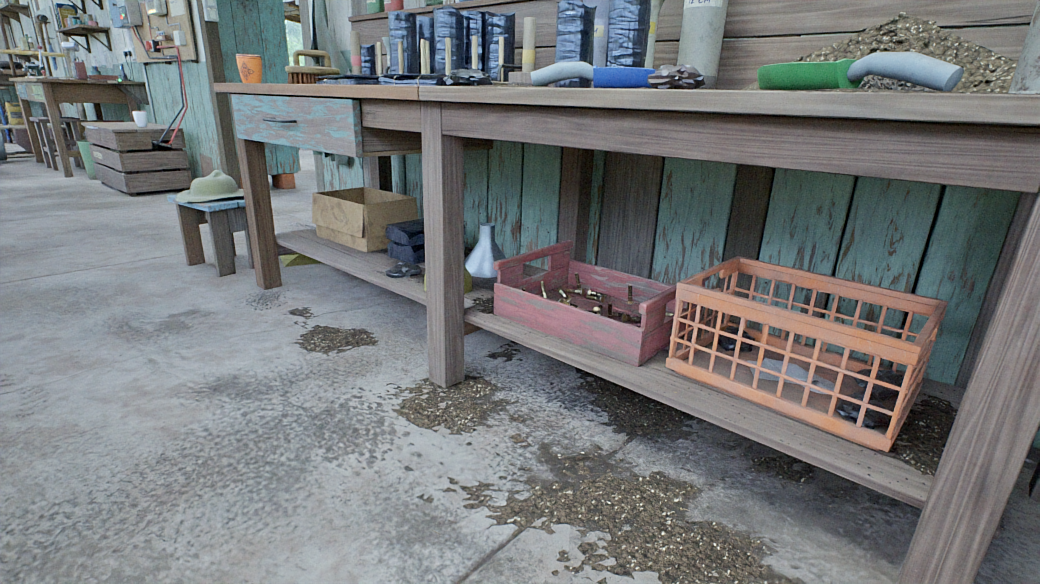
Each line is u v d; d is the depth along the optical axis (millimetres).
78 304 1859
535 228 1933
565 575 860
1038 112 536
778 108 691
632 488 1054
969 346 1077
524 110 1011
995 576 884
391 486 1041
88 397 1307
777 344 1223
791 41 1141
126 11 3896
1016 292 604
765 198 1385
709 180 1471
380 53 1595
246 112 1735
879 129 653
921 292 1209
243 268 2290
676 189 1541
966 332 1171
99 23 4840
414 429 1223
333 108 1391
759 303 953
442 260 1281
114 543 892
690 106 766
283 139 1611
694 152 812
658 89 794
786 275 1177
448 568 866
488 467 1105
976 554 689
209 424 1217
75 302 1875
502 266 1352
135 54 4307
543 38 1555
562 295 1436
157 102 4302
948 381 1214
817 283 1137
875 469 839
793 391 1034
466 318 1382
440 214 1245
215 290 2029
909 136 635
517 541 923
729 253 1482
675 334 1090
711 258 1519
